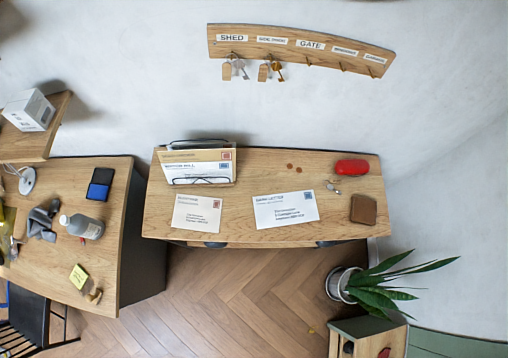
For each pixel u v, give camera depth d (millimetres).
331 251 1489
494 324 361
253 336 1275
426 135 677
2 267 641
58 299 643
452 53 320
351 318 1305
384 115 606
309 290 1393
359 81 488
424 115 569
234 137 782
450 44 300
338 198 761
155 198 734
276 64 424
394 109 570
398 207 1194
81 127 671
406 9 268
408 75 431
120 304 734
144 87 525
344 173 761
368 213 727
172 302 1331
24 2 200
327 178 785
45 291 645
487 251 507
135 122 675
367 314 1325
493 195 507
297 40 379
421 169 989
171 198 737
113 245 745
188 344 1233
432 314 746
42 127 416
